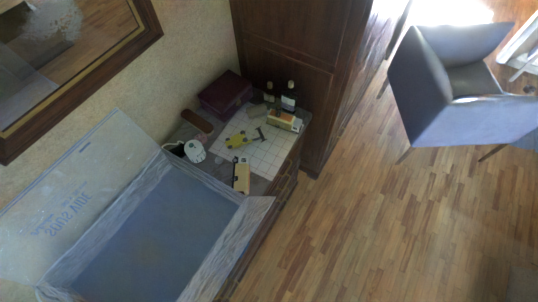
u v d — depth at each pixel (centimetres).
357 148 209.4
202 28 101.8
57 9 57.5
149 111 97.1
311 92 121.5
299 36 100.5
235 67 135.7
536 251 170.6
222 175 102.8
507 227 178.2
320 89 116.9
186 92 110.6
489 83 176.3
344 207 186.0
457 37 169.7
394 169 200.1
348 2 80.6
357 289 160.9
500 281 162.3
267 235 168.9
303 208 185.9
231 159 106.1
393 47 249.6
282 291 160.7
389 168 200.5
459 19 287.4
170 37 90.2
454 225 179.2
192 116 111.9
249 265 158.9
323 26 91.8
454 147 209.0
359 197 189.5
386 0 99.2
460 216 182.1
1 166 63.1
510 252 170.4
